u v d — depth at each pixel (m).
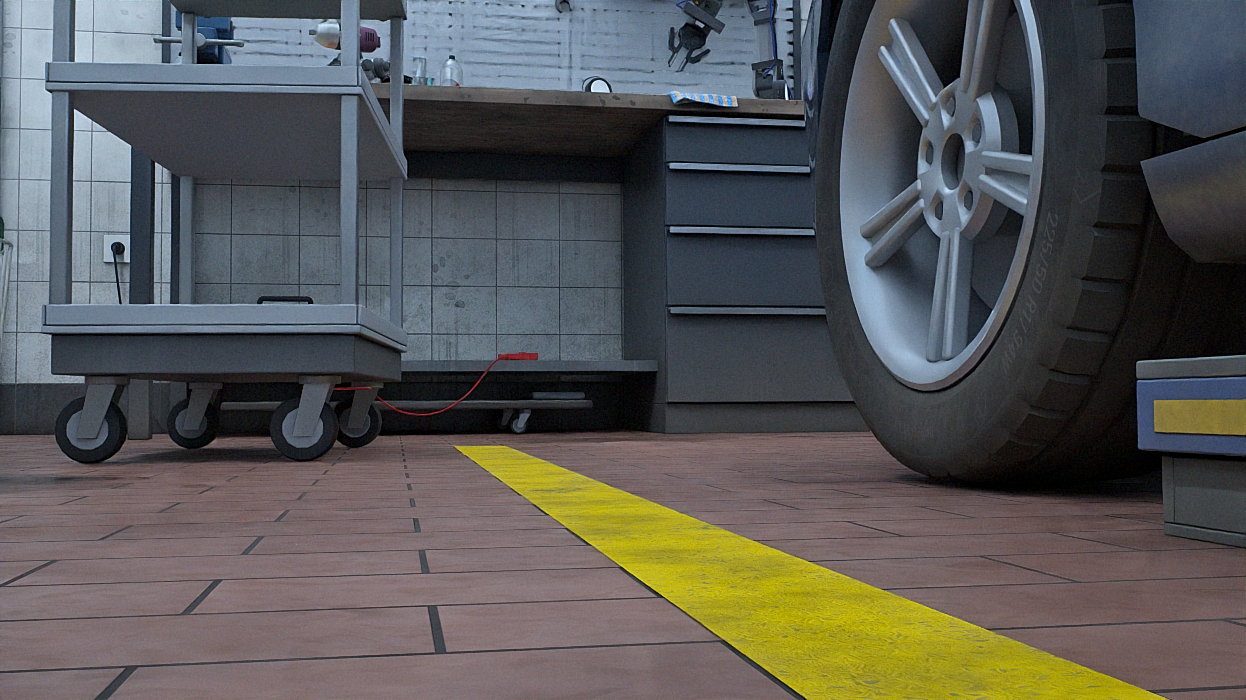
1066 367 0.992
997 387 1.063
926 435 1.204
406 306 3.771
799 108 3.300
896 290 1.387
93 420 1.783
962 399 1.134
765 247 3.319
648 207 3.488
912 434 1.237
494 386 3.809
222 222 3.682
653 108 3.226
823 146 1.494
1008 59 1.274
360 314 1.771
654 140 3.410
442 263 3.797
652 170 3.435
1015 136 1.162
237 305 1.757
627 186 3.803
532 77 3.850
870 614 0.485
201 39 2.931
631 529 0.814
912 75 1.305
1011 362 1.039
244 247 3.690
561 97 3.182
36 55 3.606
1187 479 0.743
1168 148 0.924
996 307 1.085
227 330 1.754
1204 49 0.802
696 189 3.290
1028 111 1.188
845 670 0.385
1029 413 1.034
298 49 3.722
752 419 3.311
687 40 3.402
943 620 0.471
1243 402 0.679
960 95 1.215
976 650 0.414
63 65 1.752
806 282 3.336
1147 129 0.921
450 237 3.805
